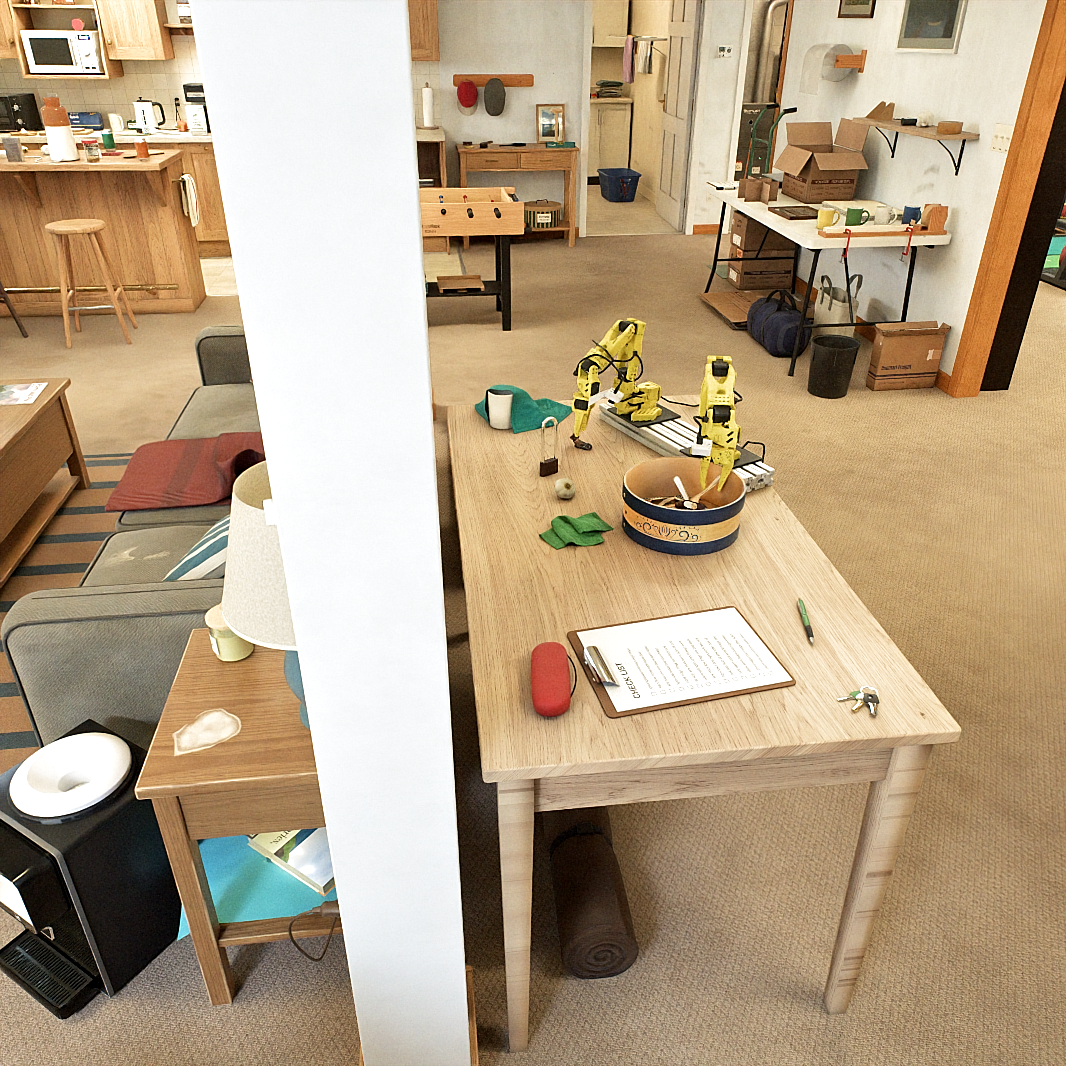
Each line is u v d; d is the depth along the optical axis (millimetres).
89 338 5376
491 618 1573
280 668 1688
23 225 5498
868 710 1365
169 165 5495
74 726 1922
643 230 8242
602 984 1776
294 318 876
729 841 2086
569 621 1566
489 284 5688
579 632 1530
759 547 1789
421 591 1053
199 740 1518
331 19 757
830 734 1319
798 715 1355
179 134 6744
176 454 2854
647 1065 1640
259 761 1476
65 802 1606
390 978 1405
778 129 6598
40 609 1828
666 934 1873
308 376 907
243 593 1327
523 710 1362
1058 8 3712
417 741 1169
